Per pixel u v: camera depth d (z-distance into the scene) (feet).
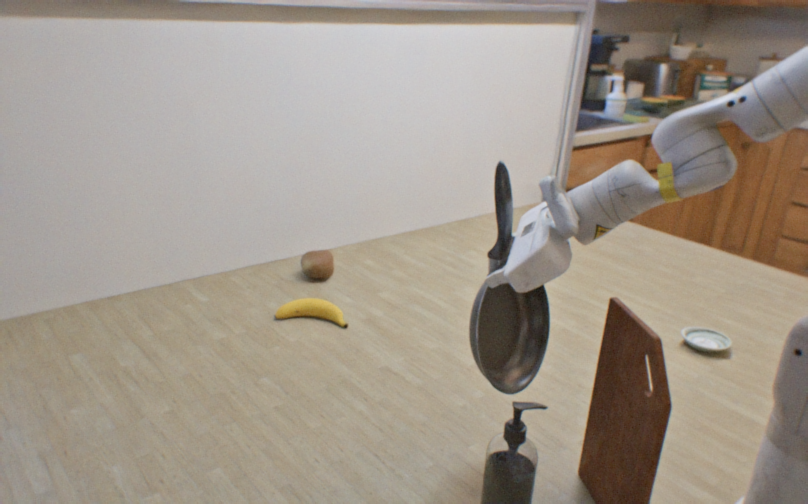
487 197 7.268
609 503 3.108
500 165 3.147
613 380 3.040
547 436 3.711
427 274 5.711
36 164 4.439
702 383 4.316
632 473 2.897
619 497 3.014
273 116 5.361
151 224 5.041
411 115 6.230
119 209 4.861
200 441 3.530
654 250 6.527
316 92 5.530
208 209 5.280
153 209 5.012
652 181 2.804
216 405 3.826
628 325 2.900
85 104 4.499
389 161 6.249
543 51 7.043
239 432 3.610
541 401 4.021
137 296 5.060
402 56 5.947
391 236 6.544
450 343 4.613
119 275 5.023
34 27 4.183
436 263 5.952
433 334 4.721
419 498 3.214
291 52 5.278
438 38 6.130
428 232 6.704
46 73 4.303
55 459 3.363
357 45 5.626
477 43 6.441
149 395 3.892
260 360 4.291
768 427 2.946
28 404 3.769
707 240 11.915
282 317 4.800
